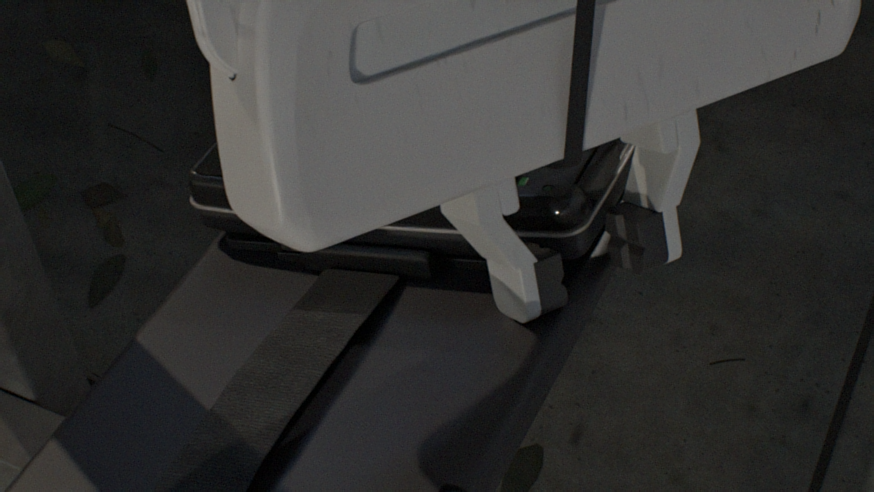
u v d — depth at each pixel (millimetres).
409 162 456
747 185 1626
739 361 1532
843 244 1590
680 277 1578
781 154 1643
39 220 1629
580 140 480
